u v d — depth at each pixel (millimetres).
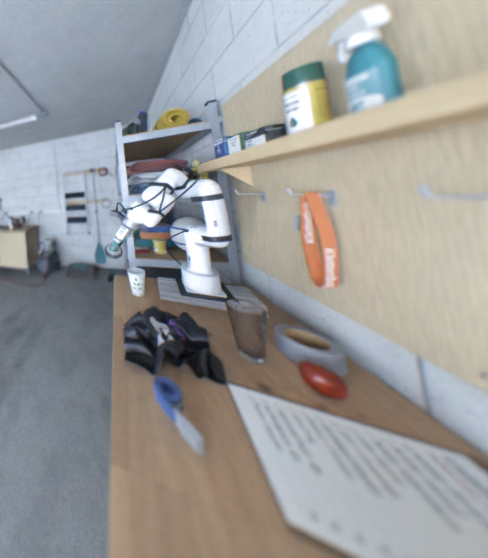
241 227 844
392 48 353
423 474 289
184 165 1077
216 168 762
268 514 267
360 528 249
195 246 776
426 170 329
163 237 1217
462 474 286
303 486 286
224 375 454
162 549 247
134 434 366
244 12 726
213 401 411
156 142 1295
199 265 766
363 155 409
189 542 250
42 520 744
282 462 312
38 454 937
